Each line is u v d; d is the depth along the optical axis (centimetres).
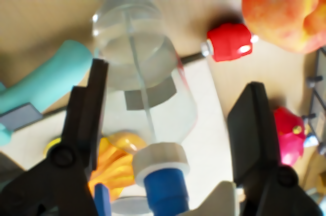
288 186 11.6
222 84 39.7
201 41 33.5
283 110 42.7
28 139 38.3
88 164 11.1
